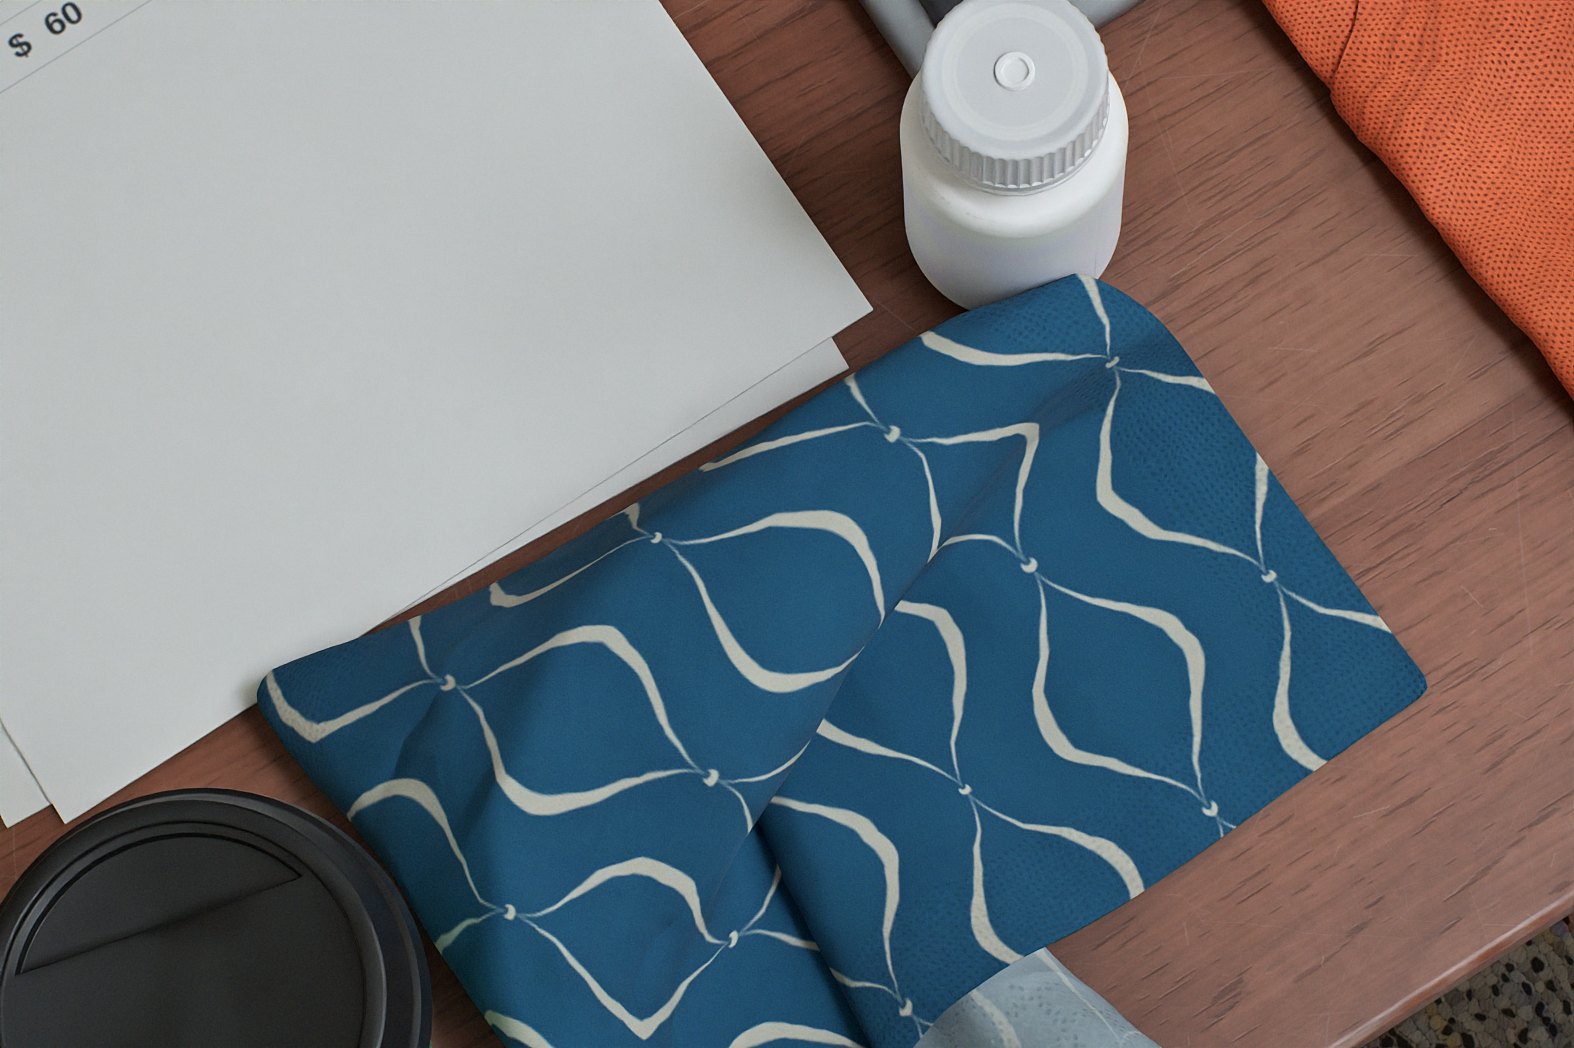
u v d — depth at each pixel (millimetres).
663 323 950
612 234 956
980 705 925
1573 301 927
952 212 882
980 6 857
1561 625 926
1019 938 896
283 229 960
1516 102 945
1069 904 905
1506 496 933
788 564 887
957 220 883
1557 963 1645
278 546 942
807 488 890
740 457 896
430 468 944
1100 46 854
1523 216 938
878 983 896
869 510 892
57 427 951
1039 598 931
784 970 914
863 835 907
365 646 913
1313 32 950
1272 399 942
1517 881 912
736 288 951
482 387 948
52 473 948
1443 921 911
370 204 960
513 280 954
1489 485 934
